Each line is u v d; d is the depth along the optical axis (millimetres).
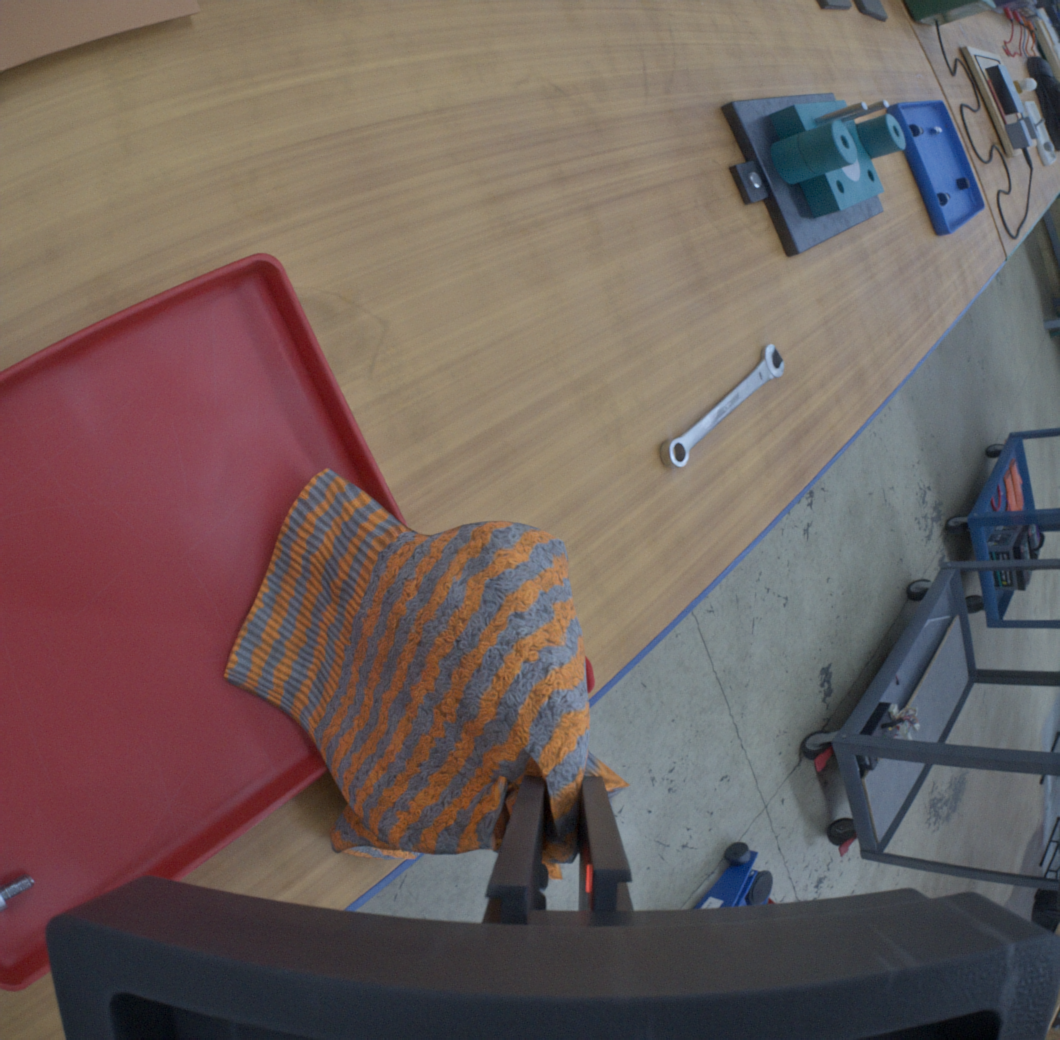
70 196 190
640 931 69
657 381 344
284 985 54
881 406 490
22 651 178
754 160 402
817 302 441
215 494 219
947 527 2643
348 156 252
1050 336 4275
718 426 369
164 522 208
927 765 2181
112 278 201
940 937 58
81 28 178
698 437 353
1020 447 2957
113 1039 53
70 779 183
